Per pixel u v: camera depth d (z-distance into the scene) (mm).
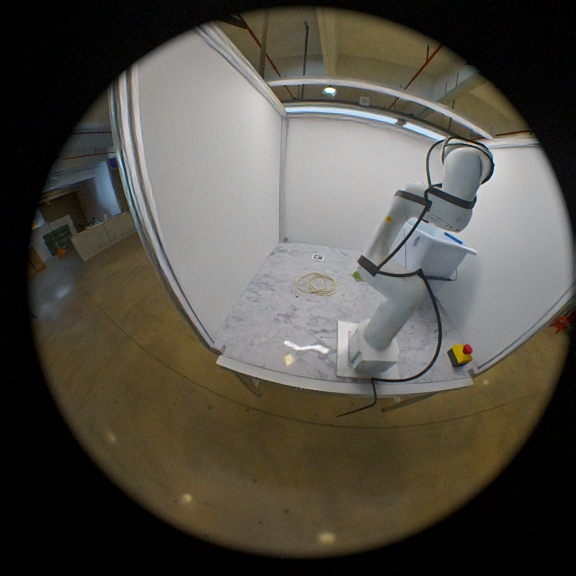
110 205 4927
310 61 1552
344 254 948
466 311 441
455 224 192
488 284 344
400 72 1304
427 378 337
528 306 176
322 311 559
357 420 777
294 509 326
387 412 798
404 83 1467
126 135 74
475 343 359
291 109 895
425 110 1631
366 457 567
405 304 252
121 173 102
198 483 353
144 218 150
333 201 834
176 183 208
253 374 360
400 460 508
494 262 319
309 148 664
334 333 483
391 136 531
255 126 385
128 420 473
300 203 876
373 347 350
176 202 224
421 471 410
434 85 1223
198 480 367
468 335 404
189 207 261
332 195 813
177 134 160
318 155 682
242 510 287
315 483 457
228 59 135
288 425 753
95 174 3542
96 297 1272
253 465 521
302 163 723
